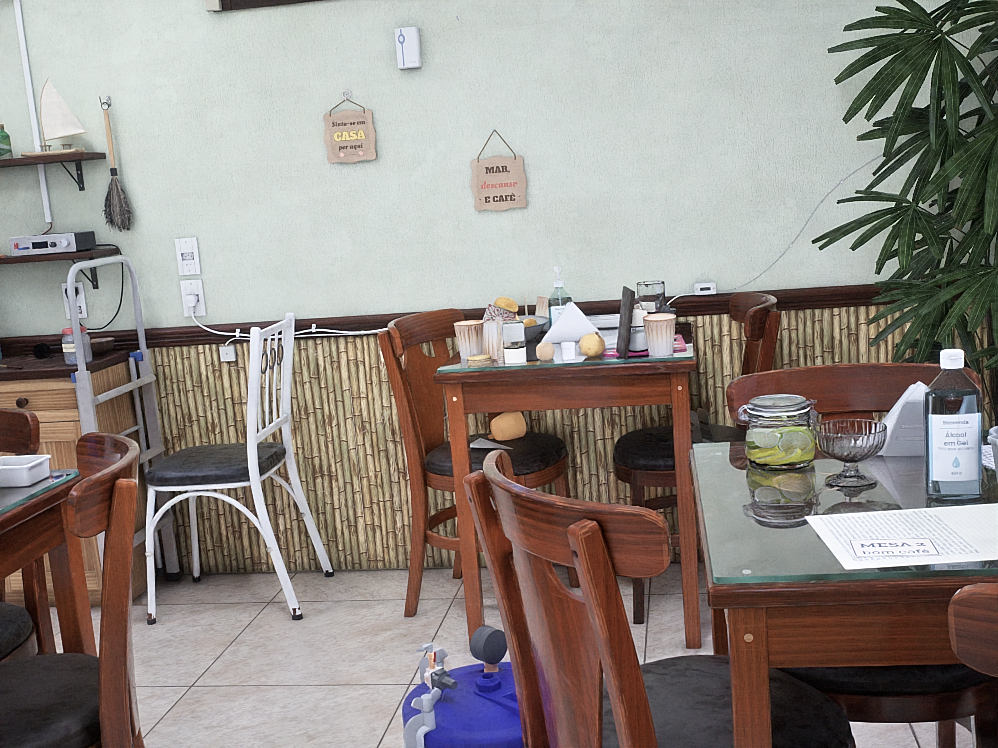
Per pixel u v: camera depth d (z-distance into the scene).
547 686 1.592
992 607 1.032
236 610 3.610
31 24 3.720
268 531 3.461
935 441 1.564
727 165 3.477
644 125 3.492
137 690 3.075
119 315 3.857
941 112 3.033
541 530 1.450
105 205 3.732
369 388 3.769
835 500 1.651
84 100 3.739
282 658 3.209
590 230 3.573
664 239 3.545
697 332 3.577
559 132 3.533
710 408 3.614
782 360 3.554
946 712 1.759
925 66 2.838
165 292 3.818
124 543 1.772
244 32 3.622
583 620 1.455
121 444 1.984
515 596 1.676
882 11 2.950
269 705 2.921
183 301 3.806
